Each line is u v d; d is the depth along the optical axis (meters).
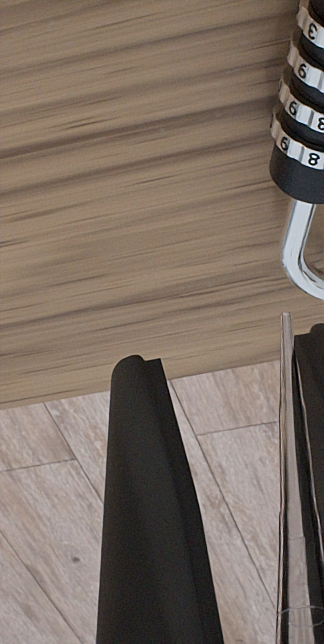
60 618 2.270
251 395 1.790
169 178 0.255
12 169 0.253
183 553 0.070
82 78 0.236
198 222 0.264
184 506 0.073
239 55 0.232
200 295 0.280
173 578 0.068
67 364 0.298
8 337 0.291
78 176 0.254
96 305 0.283
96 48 0.231
